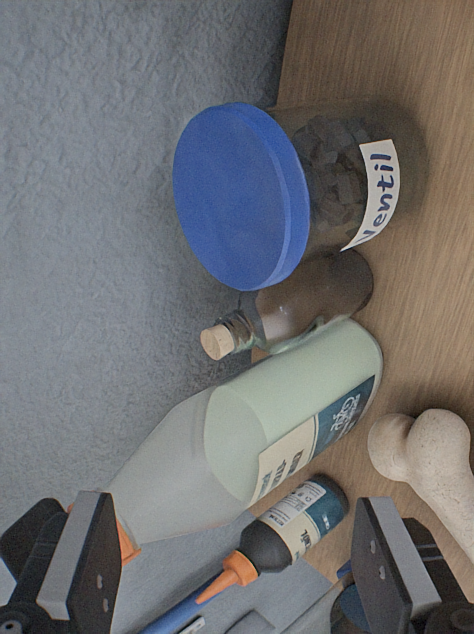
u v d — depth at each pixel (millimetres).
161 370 357
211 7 236
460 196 250
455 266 267
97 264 268
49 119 201
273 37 281
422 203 264
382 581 96
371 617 102
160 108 249
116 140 238
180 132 269
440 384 304
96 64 205
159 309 327
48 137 205
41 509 181
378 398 340
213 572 588
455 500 290
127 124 238
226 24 250
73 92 203
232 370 427
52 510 182
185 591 554
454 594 92
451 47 220
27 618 61
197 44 243
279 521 364
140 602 483
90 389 308
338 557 456
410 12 223
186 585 549
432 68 230
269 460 261
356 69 254
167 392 374
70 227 242
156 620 501
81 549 81
